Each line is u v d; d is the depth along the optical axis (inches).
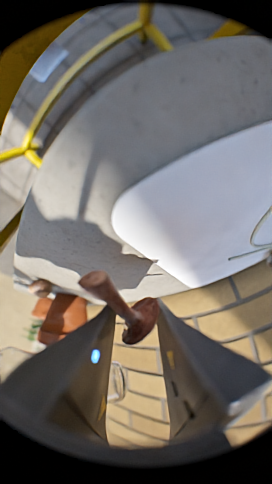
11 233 8.66
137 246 3.33
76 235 2.99
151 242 3.24
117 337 10.93
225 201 2.25
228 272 7.06
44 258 3.92
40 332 5.62
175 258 4.13
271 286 5.67
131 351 9.04
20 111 7.91
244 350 4.28
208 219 2.68
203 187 1.98
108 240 3.27
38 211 2.17
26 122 10.40
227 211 2.49
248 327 5.19
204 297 8.95
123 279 5.95
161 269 5.22
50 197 1.97
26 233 2.68
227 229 3.06
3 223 18.85
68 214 2.40
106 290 2.04
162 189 2.01
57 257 3.88
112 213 2.54
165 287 8.11
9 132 9.95
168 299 10.89
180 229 2.90
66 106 11.27
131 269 4.95
